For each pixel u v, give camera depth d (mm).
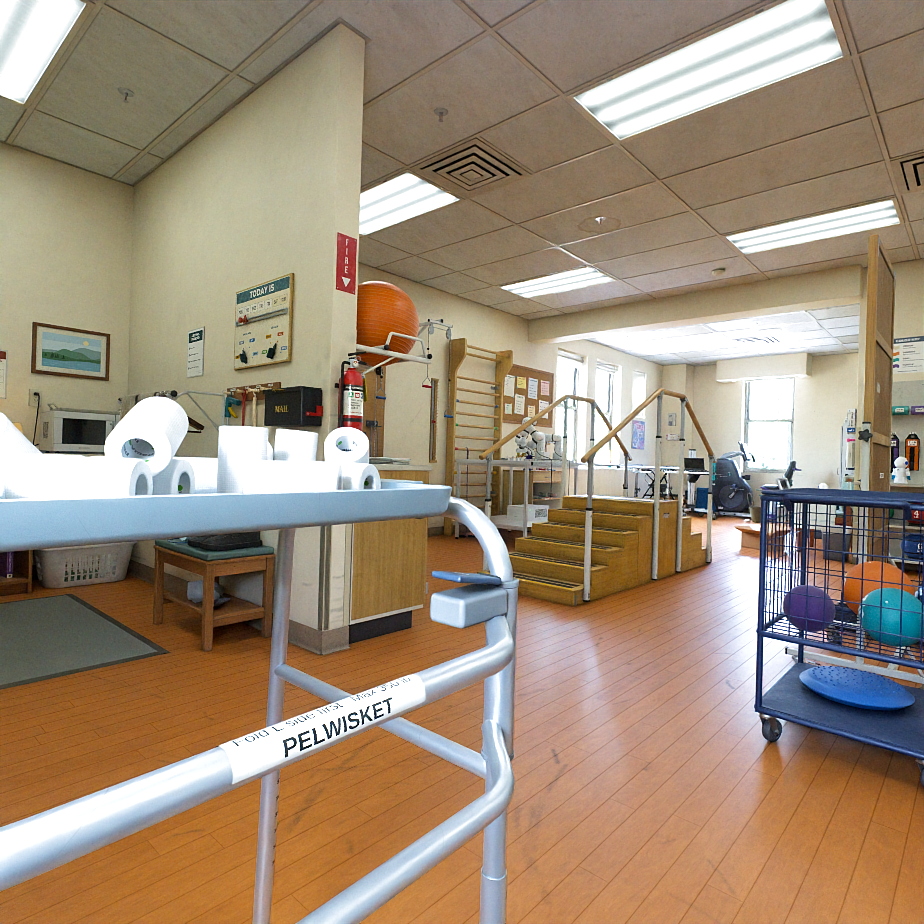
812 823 1477
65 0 2547
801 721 1806
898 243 4988
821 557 5982
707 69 2868
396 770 1670
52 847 218
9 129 3605
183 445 3656
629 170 3884
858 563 2344
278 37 2734
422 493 523
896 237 4862
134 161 3950
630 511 4558
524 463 5956
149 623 3017
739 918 1159
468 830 411
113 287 4247
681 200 4289
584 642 2913
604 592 3909
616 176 3970
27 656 2479
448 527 6812
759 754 1826
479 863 1295
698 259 5514
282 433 615
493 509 7495
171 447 429
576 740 1882
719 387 11080
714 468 10527
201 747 1767
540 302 7164
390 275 6202
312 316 2732
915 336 5342
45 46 2843
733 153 3636
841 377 9766
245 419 3137
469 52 2804
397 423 6320
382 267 6019
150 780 250
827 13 2494
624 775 1679
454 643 2837
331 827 1405
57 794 1506
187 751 1741
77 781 1567
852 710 1881
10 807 1446
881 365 2574
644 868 1295
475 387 7269
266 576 2834
